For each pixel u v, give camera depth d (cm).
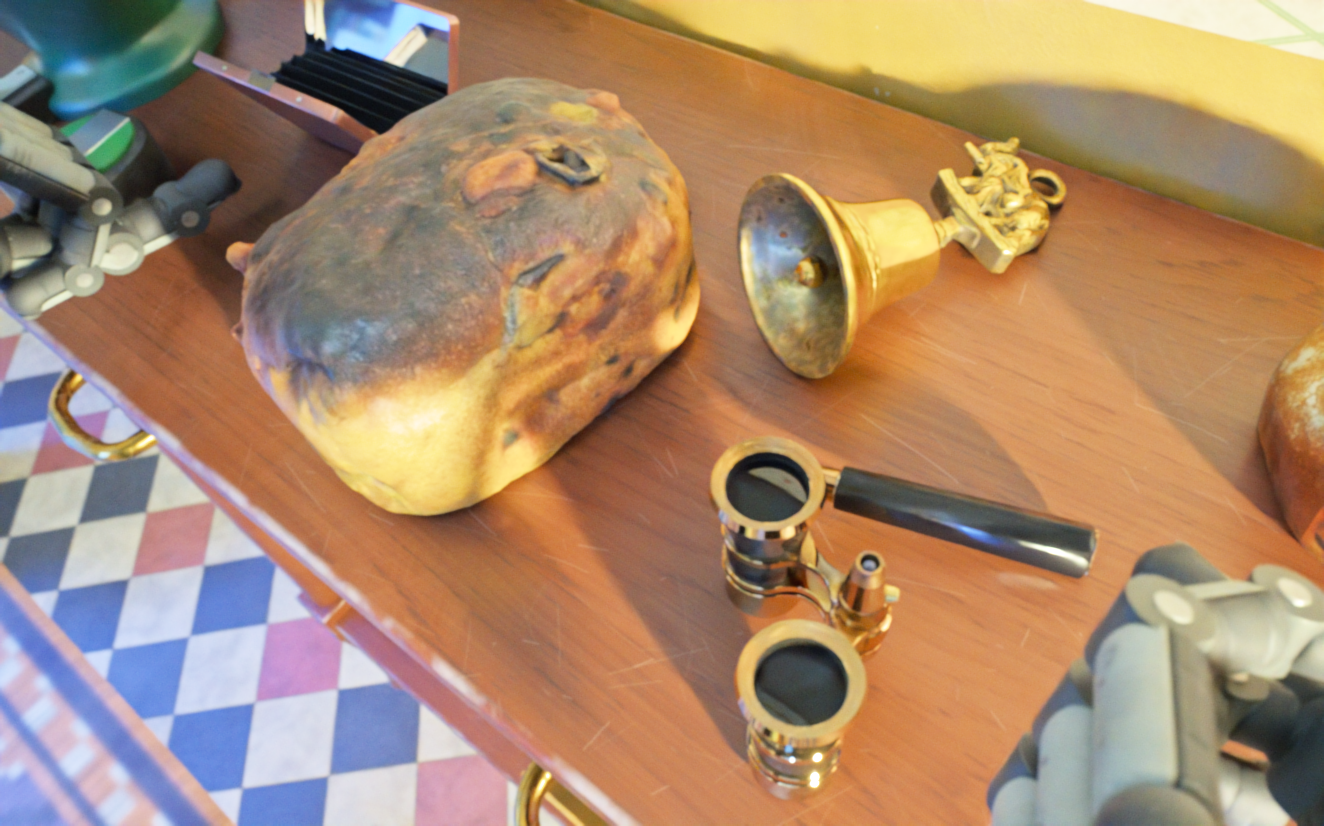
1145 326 40.5
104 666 141.7
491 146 39.3
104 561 152.1
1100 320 41.0
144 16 62.6
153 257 54.9
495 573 39.8
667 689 35.8
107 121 55.8
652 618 37.4
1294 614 21.2
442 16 49.6
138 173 54.6
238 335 41.0
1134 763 17.2
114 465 162.7
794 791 32.0
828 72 53.9
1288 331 39.1
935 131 48.9
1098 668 20.1
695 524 39.3
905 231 39.8
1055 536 34.3
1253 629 20.8
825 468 36.7
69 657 143.0
